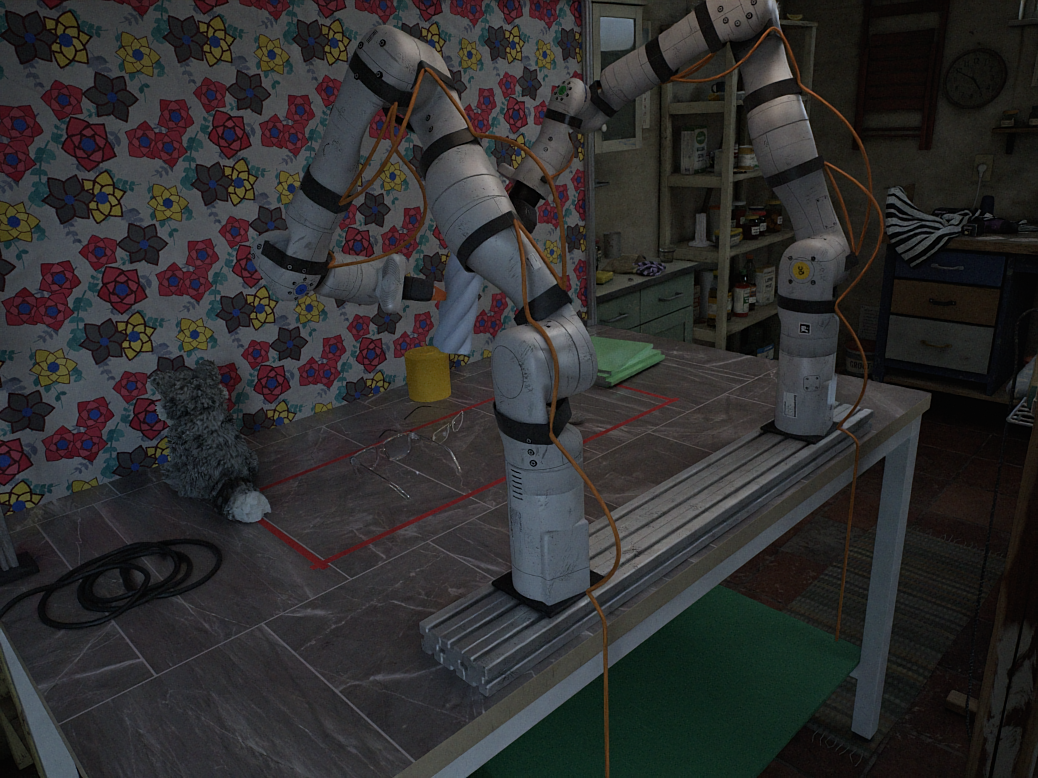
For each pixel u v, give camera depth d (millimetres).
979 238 3303
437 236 1810
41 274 1272
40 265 1268
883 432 1473
